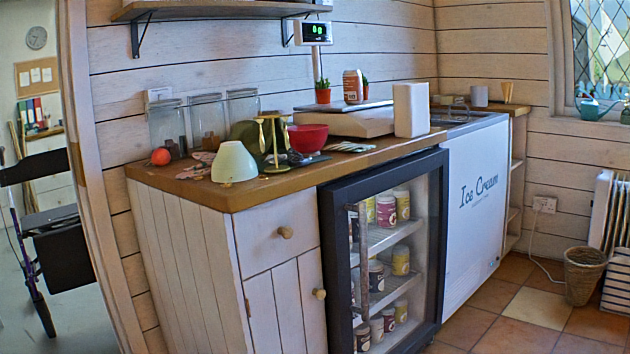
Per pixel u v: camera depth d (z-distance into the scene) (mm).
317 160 1064
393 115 1414
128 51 1201
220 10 1277
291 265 1011
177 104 1265
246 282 917
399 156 1234
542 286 1992
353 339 1175
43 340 1714
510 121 1991
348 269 1100
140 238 1285
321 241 1105
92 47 1111
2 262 2629
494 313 1836
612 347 1385
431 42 2455
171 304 1234
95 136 1154
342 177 1131
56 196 3475
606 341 1435
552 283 2001
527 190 2303
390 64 2176
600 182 1730
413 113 1295
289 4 1385
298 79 1735
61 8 1036
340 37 1879
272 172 964
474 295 2019
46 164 1716
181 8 1133
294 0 1485
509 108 2022
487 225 1931
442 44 2470
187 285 1091
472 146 1676
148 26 1234
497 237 2073
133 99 1244
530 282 2053
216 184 920
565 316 1691
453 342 1669
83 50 1078
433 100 2444
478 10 2235
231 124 1533
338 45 1877
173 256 1108
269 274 964
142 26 1218
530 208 2311
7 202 3408
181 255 1065
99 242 1208
